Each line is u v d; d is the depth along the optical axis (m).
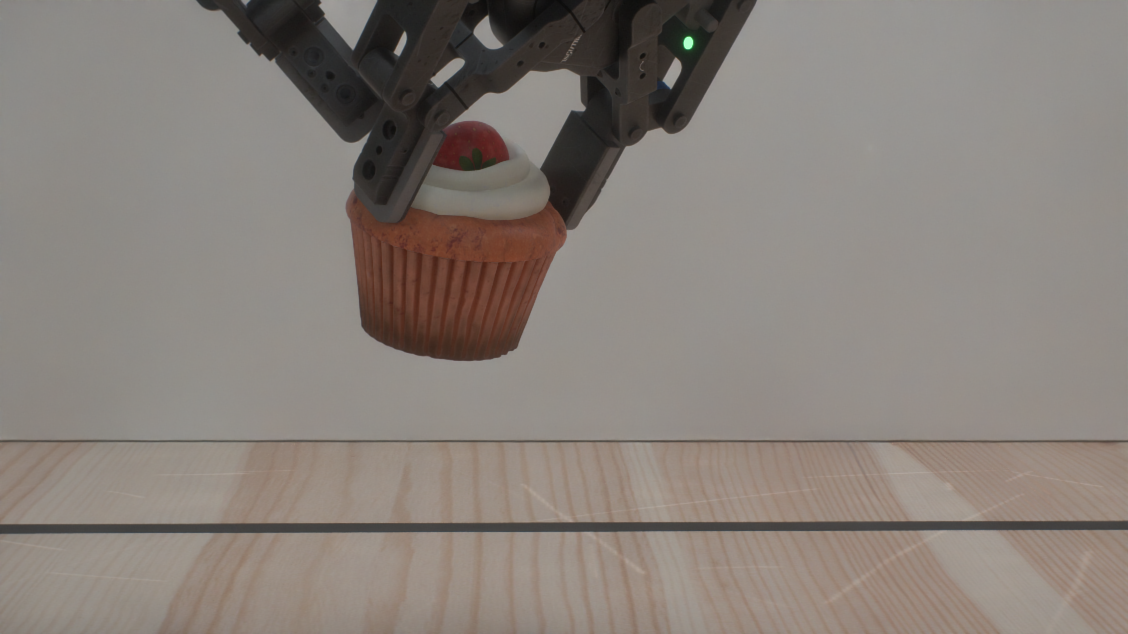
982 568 1.034
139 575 1.016
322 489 1.205
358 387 1.341
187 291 1.334
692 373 1.343
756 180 1.334
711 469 1.263
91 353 1.336
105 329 1.335
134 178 1.327
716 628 0.930
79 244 1.330
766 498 1.186
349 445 1.332
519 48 0.825
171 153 1.326
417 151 0.842
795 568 1.033
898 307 1.342
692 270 1.338
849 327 1.342
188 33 1.320
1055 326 1.345
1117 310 1.344
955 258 1.340
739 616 0.949
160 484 1.217
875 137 1.332
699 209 1.335
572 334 1.340
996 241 1.339
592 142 0.898
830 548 1.073
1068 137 1.334
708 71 0.897
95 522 1.124
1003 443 1.345
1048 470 1.264
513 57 0.826
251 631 0.923
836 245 1.338
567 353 1.341
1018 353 1.346
